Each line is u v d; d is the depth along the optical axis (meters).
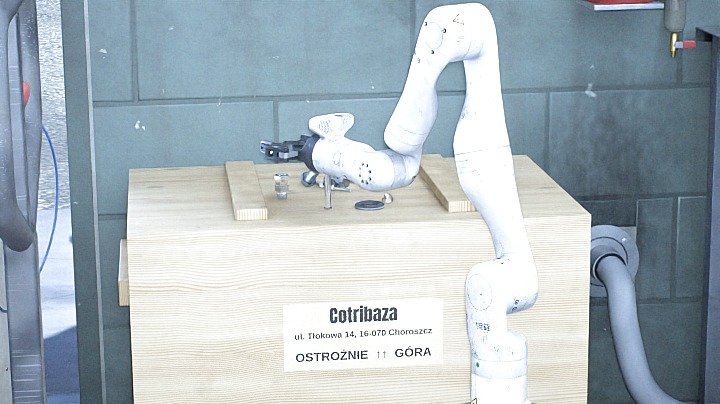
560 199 3.296
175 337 3.127
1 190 1.374
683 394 3.941
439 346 3.192
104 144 3.647
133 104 3.636
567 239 3.175
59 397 4.011
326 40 3.653
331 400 3.191
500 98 2.760
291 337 3.153
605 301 3.867
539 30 3.704
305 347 3.161
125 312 3.736
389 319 3.168
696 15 3.739
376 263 3.141
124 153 3.656
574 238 3.176
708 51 3.761
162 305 3.110
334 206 3.259
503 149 2.745
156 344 3.126
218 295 3.119
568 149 3.773
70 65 3.599
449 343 3.194
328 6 3.637
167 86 3.634
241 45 3.633
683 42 3.684
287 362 3.163
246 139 3.682
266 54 3.644
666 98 3.774
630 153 3.793
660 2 3.567
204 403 3.163
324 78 3.672
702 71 3.769
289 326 3.148
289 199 3.321
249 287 3.122
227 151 3.683
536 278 2.766
